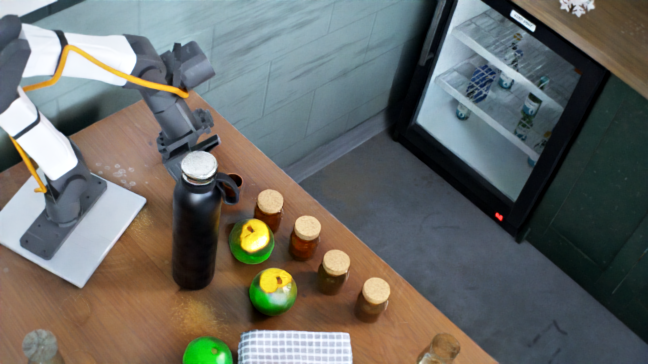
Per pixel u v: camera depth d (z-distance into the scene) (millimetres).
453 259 2607
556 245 2541
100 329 1163
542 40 2152
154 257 1275
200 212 1082
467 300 2501
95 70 1054
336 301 1282
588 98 2127
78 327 1157
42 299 1176
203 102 1544
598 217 2355
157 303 1216
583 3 2070
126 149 1424
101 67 1032
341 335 1150
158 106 1178
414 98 2671
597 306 2573
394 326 1268
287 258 1324
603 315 2550
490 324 2450
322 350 1138
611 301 2538
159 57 1115
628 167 2178
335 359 1139
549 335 2457
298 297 1274
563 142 2274
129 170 1391
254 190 1413
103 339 1152
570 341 2453
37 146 1097
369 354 1224
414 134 2760
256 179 1432
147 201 1351
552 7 2111
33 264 1216
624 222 2282
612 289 2433
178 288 1243
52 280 1204
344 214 2657
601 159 2243
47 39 980
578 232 2449
